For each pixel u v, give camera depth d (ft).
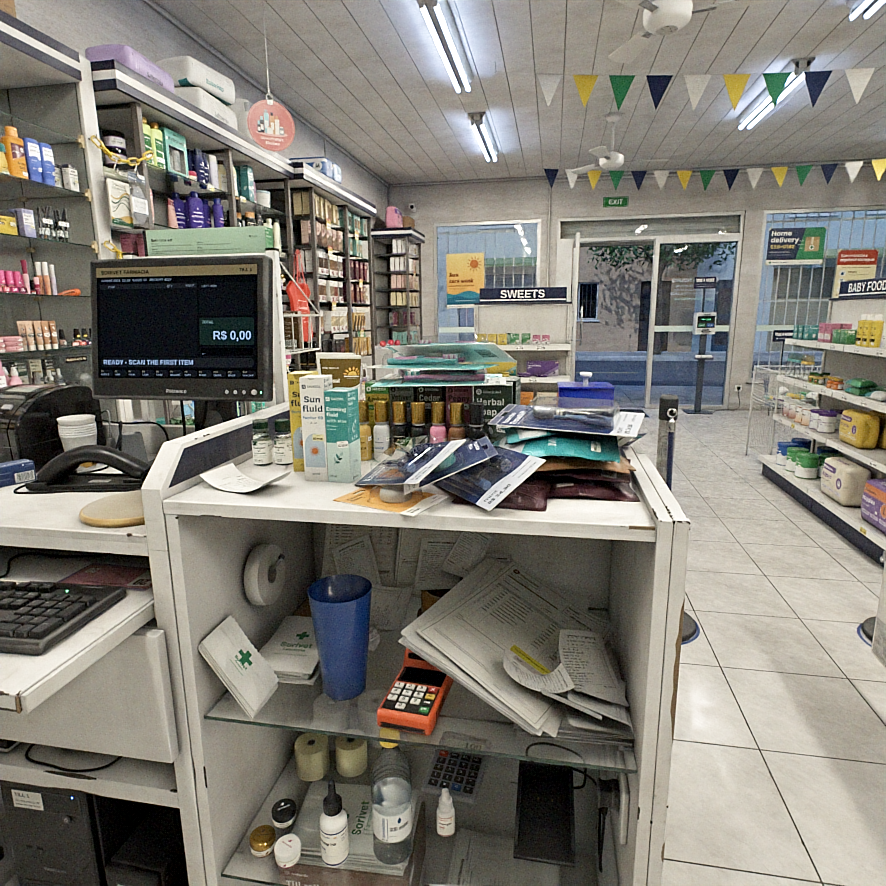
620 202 23.496
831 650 7.079
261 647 3.289
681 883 4.217
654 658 2.224
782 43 12.197
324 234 14.694
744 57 12.852
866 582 8.831
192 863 2.897
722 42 12.122
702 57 12.829
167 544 2.547
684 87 14.539
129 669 2.631
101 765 2.988
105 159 8.519
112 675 2.657
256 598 3.050
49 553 3.486
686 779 5.153
